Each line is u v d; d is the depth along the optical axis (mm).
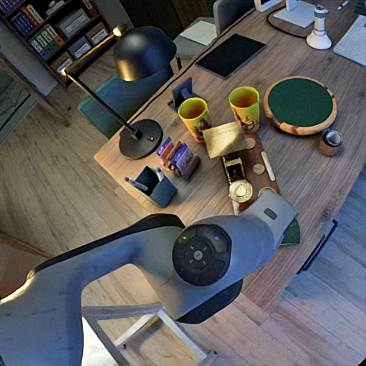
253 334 1049
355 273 1000
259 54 844
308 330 962
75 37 2503
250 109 603
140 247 335
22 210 1992
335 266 1059
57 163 2084
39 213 1893
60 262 250
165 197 669
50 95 2735
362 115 605
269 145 669
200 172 703
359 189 1175
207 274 240
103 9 2633
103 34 2586
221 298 278
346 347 842
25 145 2439
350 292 967
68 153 2088
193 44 1442
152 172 689
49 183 2007
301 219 554
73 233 1682
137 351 1175
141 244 335
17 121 2793
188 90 792
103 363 534
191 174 710
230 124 596
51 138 2294
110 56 2638
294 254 524
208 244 250
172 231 351
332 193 552
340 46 721
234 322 1110
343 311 938
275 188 582
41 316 174
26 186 2115
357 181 1198
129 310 874
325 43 742
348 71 685
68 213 1780
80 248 280
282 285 502
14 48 2151
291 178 607
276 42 848
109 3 2632
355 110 620
